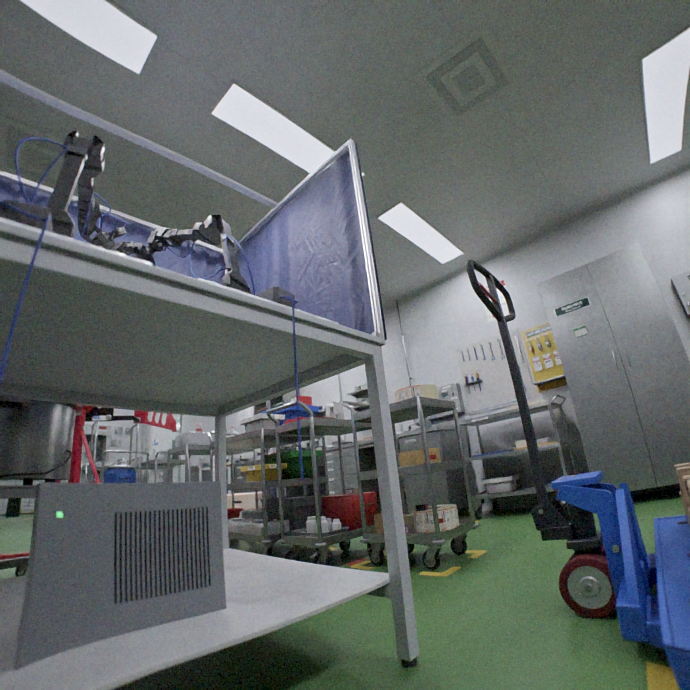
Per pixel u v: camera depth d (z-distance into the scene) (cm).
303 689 69.9
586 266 265.9
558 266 334.3
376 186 278.7
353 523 212.9
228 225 114.1
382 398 101.1
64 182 69.2
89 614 52.0
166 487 70.9
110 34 141.9
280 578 94.3
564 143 241.2
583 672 61.0
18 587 81.1
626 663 60.9
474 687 63.4
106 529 59.4
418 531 180.6
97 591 54.3
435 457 183.5
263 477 221.5
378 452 96.6
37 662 45.1
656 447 209.0
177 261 183.1
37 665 44.3
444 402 202.7
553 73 186.1
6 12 130.3
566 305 272.9
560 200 305.6
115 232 110.6
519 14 153.3
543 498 104.7
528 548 169.6
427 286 442.7
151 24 142.4
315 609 67.9
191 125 204.2
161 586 62.6
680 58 172.8
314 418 212.0
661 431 208.8
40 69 150.7
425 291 445.1
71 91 164.2
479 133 233.5
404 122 222.5
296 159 243.1
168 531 67.8
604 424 236.8
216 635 55.5
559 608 92.9
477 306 391.0
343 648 90.1
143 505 66.2
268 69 177.5
